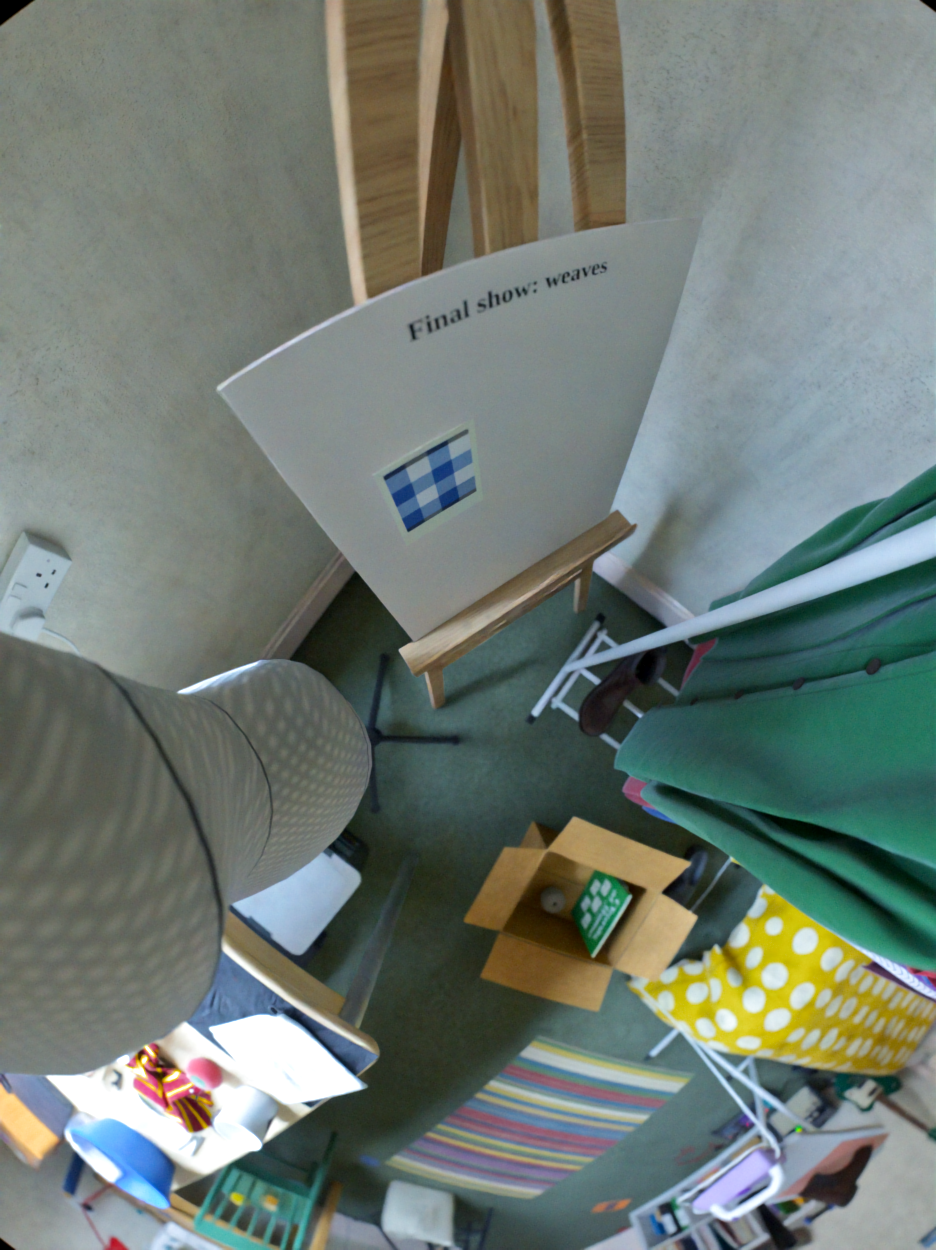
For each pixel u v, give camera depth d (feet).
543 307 0.897
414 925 4.131
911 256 0.568
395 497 1.249
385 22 0.171
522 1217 2.955
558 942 3.482
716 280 1.288
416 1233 2.131
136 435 1.474
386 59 0.240
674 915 3.235
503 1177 3.269
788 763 1.146
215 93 0.497
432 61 0.324
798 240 0.871
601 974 3.202
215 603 2.869
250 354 1.755
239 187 0.963
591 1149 3.402
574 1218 2.901
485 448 1.304
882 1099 1.934
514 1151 3.423
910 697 0.752
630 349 1.216
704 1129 3.394
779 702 1.363
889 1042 2.088
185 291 1.181
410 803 4.350
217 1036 1.307
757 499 2.273
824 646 1.342
